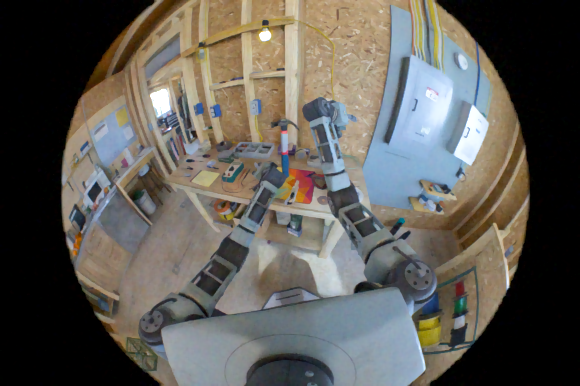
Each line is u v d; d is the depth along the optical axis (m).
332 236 0.921
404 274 0.152
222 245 0.364
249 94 0.820
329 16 0.346
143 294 0.651
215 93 0.891
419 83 0.414
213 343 0.063
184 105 2.364
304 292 0.839
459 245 1.044
